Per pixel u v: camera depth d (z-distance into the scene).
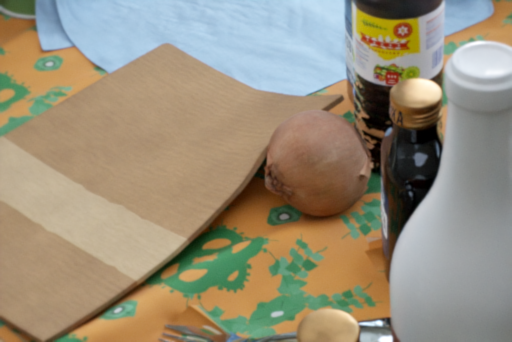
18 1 1.180
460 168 0.592
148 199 0.954
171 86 1.078
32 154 1.015
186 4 1.184
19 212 0.960
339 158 0.895
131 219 0.938
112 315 0.859
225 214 0.953
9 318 0.865
